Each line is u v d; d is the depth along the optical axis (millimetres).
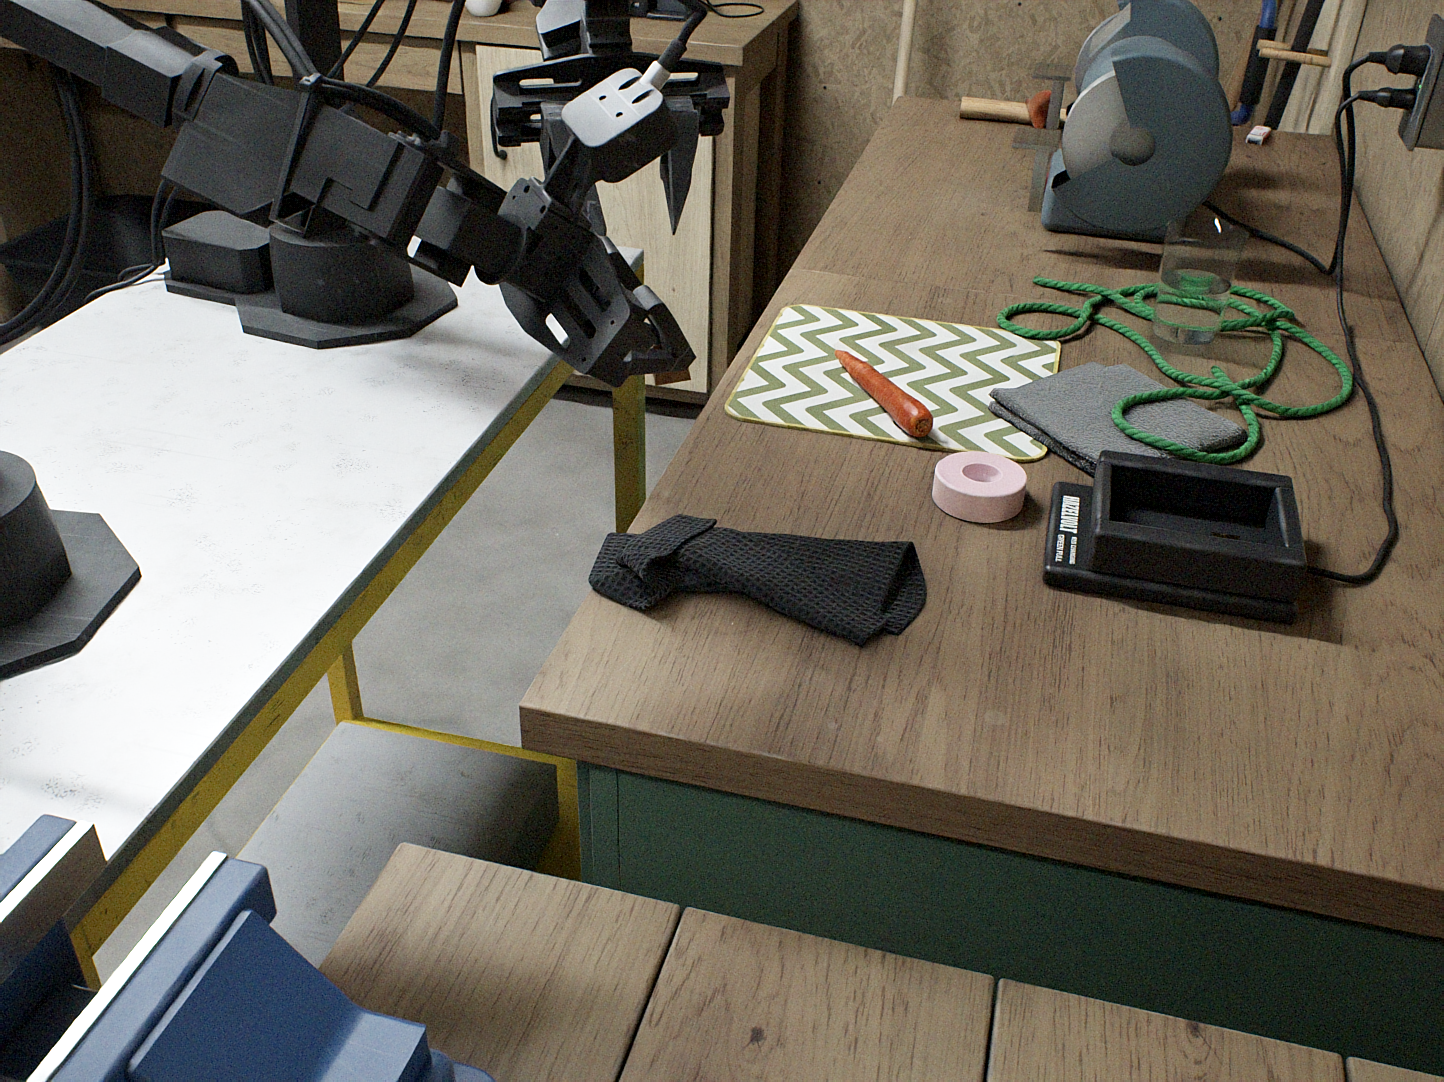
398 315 1272
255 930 520
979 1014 645
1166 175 1386
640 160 671
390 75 2785
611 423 3054
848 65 3000
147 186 3661
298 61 620
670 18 2706
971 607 909
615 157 663
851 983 659
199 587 902
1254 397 1154
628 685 829
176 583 905
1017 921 809
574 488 2803
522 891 704
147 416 1106
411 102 3325
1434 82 1230
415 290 1325
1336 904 726
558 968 662
